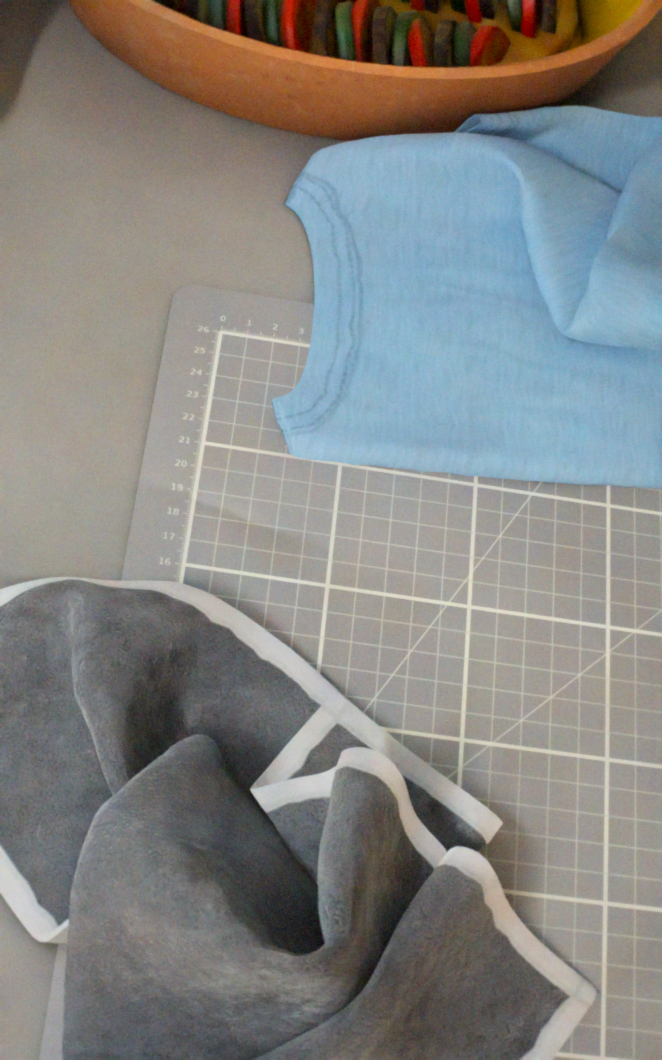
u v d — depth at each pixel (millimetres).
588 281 596
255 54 586
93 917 433
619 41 615
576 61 606
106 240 598
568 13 667
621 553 558
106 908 430
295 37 620
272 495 549
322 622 527
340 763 463
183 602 504
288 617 526
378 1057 434
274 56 584
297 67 588
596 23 675
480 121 625
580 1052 466
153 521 537
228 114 640
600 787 511
